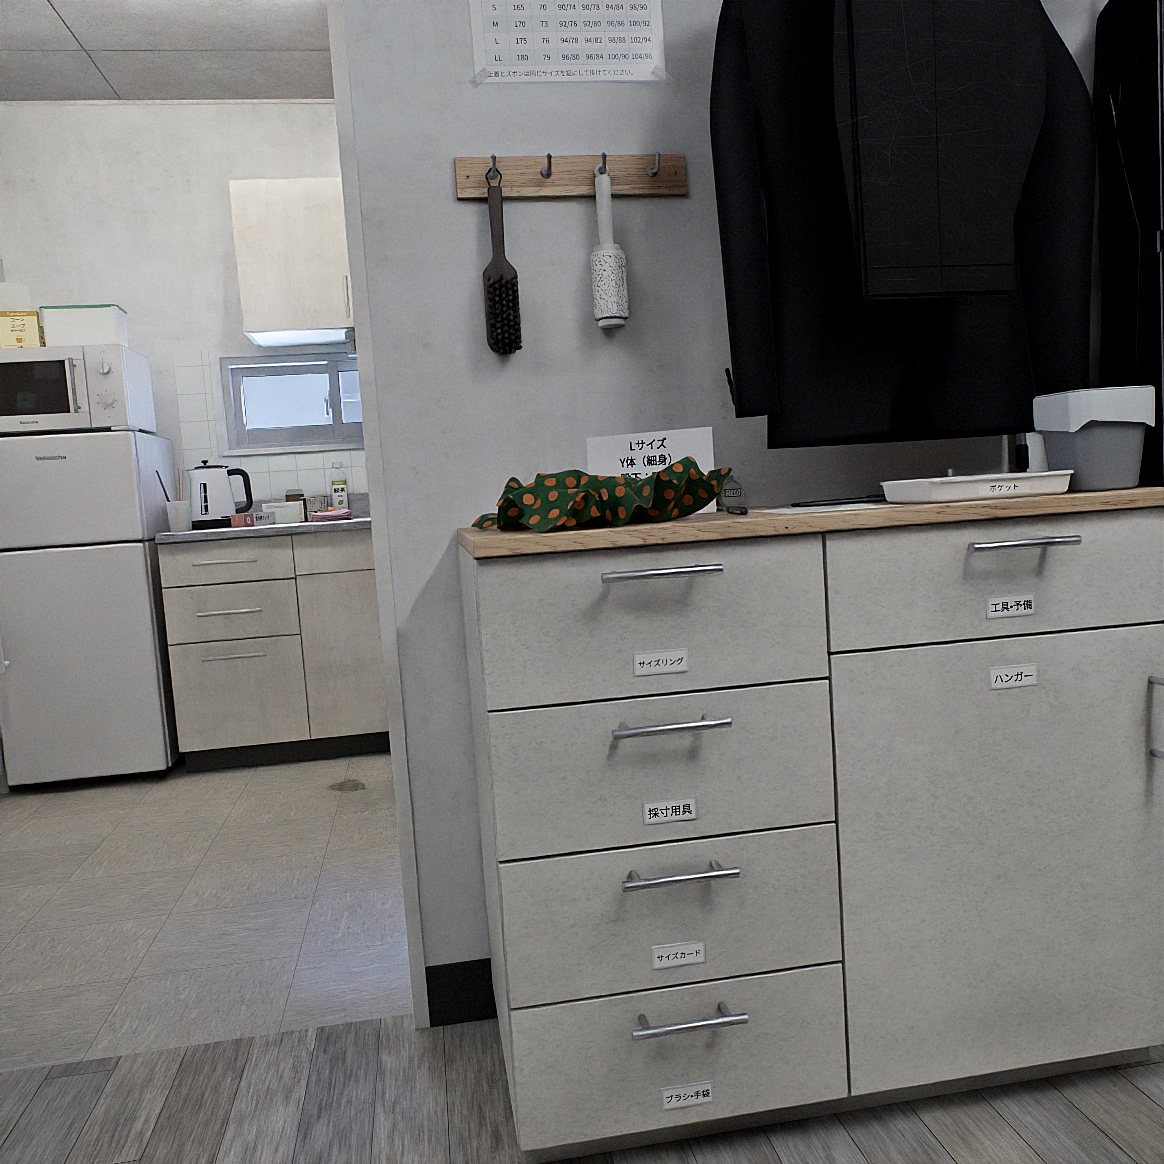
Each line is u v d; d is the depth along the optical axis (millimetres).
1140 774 1393
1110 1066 1498
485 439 1684
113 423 3385
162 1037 1766
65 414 3359
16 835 2983
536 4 1643
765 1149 1365
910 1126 1392
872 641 1315
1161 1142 1326
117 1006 1890
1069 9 1792
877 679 1320
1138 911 1409
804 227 1542
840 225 1539
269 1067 1648
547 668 1248
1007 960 1382
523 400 1690
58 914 2356
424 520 1678
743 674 1290
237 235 3592
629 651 1263
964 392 1616
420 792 1712
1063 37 1794
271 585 3517
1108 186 1744
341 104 1602
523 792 1255
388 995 1862
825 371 1555
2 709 3365
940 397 1599
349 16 1600
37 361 3341
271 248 3613
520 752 1251
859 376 1559
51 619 3368
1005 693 1351
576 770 1264
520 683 1244
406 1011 1799
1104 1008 1412
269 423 4064
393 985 1899
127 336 3598
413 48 1619
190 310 3925
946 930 1363
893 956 1354
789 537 1286
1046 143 1587
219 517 3761
